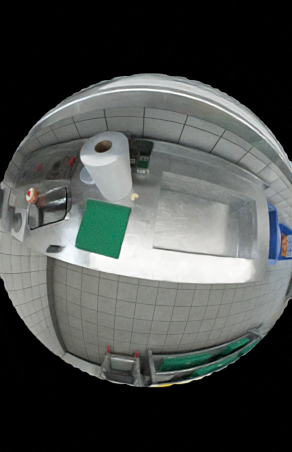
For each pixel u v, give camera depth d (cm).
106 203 47.5
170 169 53.1
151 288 131.9
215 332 126.5
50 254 44.8
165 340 122.7
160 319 127.1
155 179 51.9
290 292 114.7
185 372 65.3
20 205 46.1
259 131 8.4
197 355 101.0
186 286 134.3
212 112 9.3
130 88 7.5
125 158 30.2
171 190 69.1
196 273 47.9
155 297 130.7
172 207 68.4
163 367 88.9
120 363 98.6
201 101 8.0
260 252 51.1
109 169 29.5
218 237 68.0
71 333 113.6
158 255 47.9
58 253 45.2
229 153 46.9
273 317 129.9
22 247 71.2
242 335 125.1
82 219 46.6
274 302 136.2
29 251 81.9
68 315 118.7
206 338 124.7
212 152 50.5
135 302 128.6
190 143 48.9
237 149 42.0
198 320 128.9
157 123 40.5
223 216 69.9
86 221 46.7
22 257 70.4
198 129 39.3
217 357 101.3
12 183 44.4
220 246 67.4
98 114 34.7
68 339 110.3
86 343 113.2
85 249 45.6
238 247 67.6
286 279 145.0
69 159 50.1
